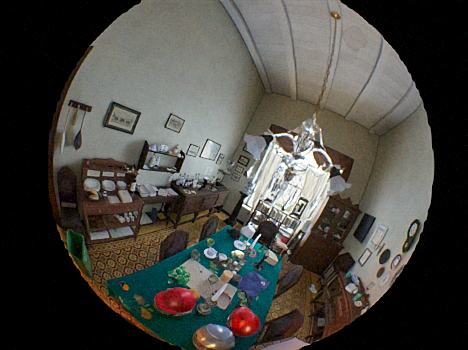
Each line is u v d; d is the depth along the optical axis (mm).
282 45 1965
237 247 1677
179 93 1830
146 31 799
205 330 327
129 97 1203
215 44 1788
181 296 524
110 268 790
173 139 2165
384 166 2095
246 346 277
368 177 2741
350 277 1231
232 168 4329
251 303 828
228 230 2005
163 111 1754
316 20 979
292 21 1245
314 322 828
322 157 3162
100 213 959
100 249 906
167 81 1549
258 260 1569
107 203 1041
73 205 778
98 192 1005
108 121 1080
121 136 1338
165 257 1044
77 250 435
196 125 2484
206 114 2569
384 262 796
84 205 728
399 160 1487
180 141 2323
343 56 1402
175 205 2409
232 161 4356
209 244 1456
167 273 829
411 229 513
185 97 1964
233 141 3977
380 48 553
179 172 2388
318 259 2574
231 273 1077
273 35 1779
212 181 3698
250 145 717
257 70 3249
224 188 3810
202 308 610
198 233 2665
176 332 280
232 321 504
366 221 2026
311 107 3570
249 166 4123
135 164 1696
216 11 1268
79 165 856
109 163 1273
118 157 1401
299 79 2819
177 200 2398
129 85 1117
